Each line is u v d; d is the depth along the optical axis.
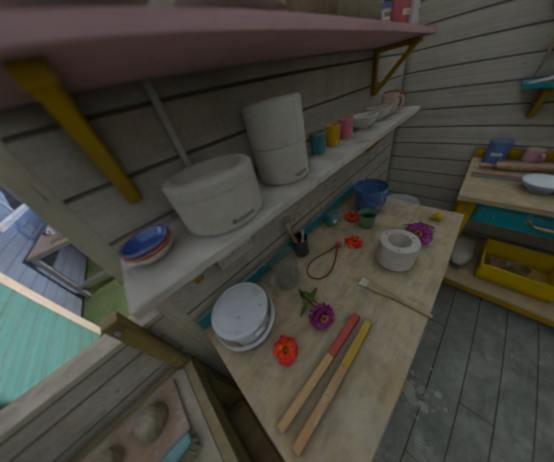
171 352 0.570
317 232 0.974
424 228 0.736
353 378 0.473
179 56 0.273
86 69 0.215
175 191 0.314
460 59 1.012
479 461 0.735
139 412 0.536
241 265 0.725
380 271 0.708
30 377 0.941
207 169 0.450
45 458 0.434
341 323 0.590
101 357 0.466
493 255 1.270
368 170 1.337
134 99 0.352
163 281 0.299
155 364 0.591
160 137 0.403
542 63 0.806
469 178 1.011
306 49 0.482
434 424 0.859
